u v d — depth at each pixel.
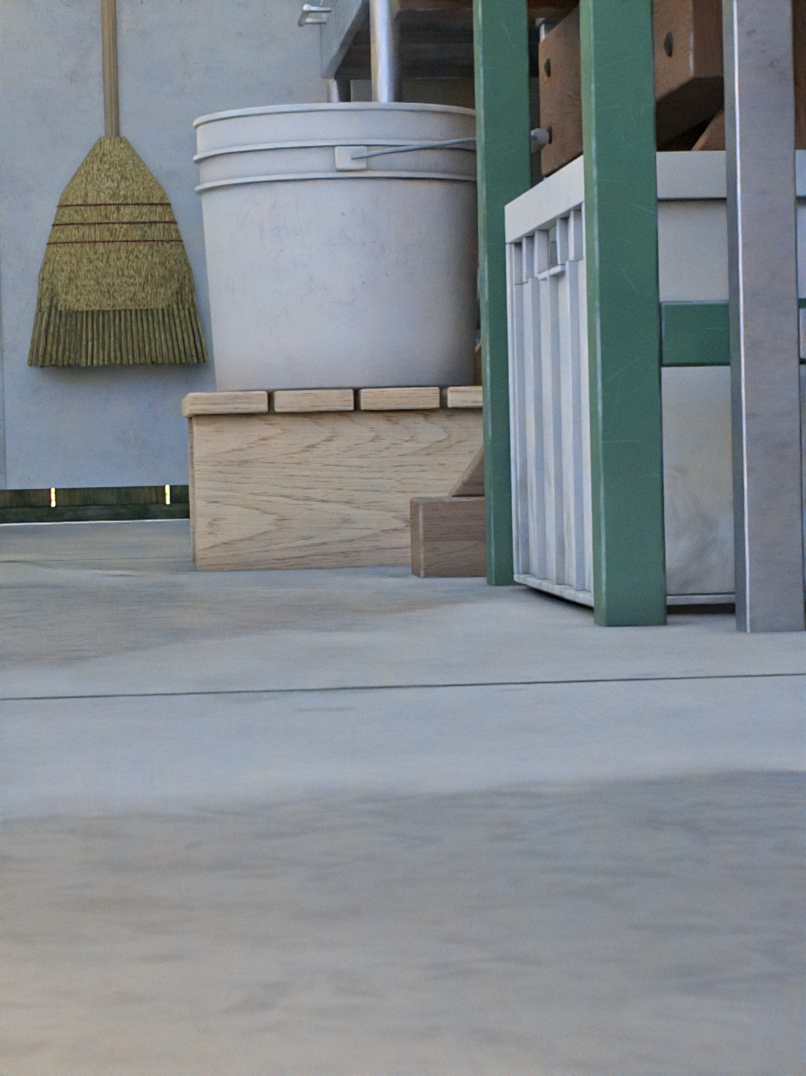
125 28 5.075
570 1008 0.620
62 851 0.885
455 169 2.980
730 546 2.005
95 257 4.998
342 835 0.906
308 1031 0.603
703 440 2.001
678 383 1.999
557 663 1.589
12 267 5.069
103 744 1.208
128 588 2.591
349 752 1.152
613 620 1.888
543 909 0.753
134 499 5.100
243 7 5.091
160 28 5.080
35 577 2.873
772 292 1.795
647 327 1.885
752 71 1.791
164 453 5.098
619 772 1.059
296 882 0.810
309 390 2.906
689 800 0.972
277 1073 0.563
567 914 0.744
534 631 1.863
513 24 2.456
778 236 1.795
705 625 1.880
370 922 0.739
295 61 5.101
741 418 1.798
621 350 1.884
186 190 5.091
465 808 0.966
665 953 0.684
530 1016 0.613
